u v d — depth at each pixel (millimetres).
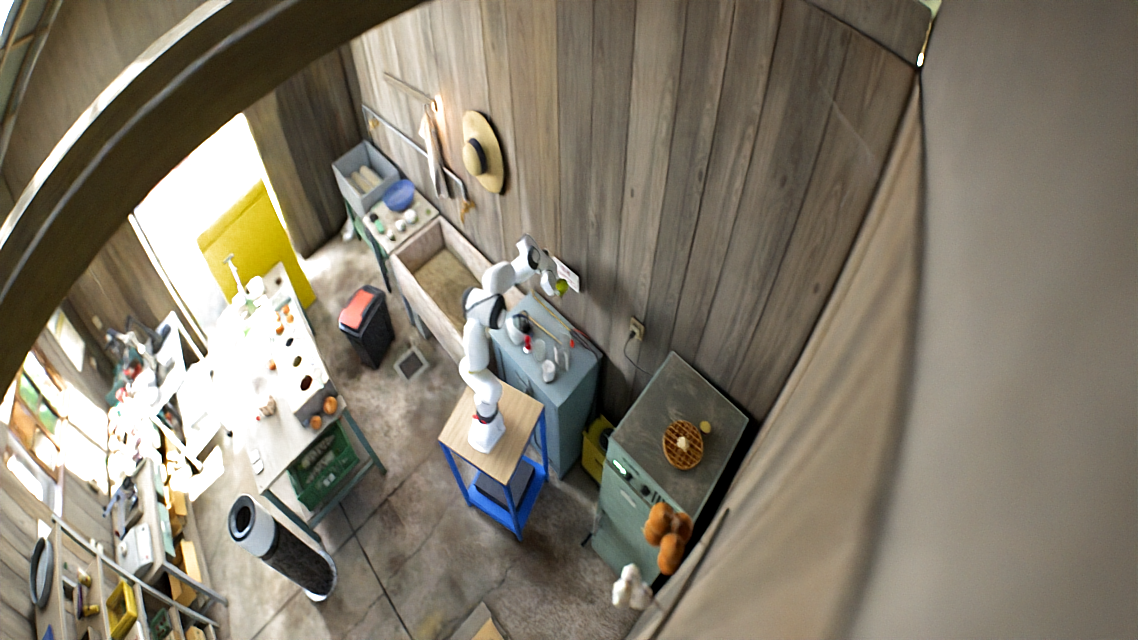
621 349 2280
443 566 2602
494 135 2193
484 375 1929
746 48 1011
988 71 189
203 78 566
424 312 3036
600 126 1621
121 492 1840
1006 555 64
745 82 1069
